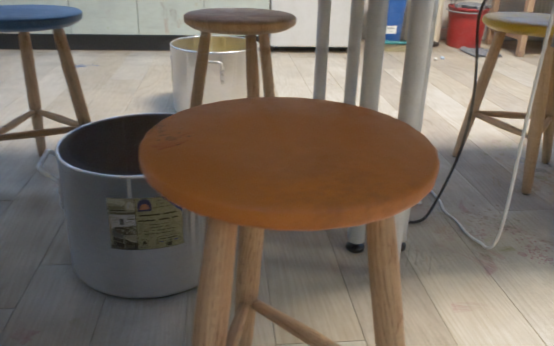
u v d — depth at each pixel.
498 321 0.983
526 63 3.152
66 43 1.355
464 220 1.339
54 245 1.183
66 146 1.085
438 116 2.140
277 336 0.930
